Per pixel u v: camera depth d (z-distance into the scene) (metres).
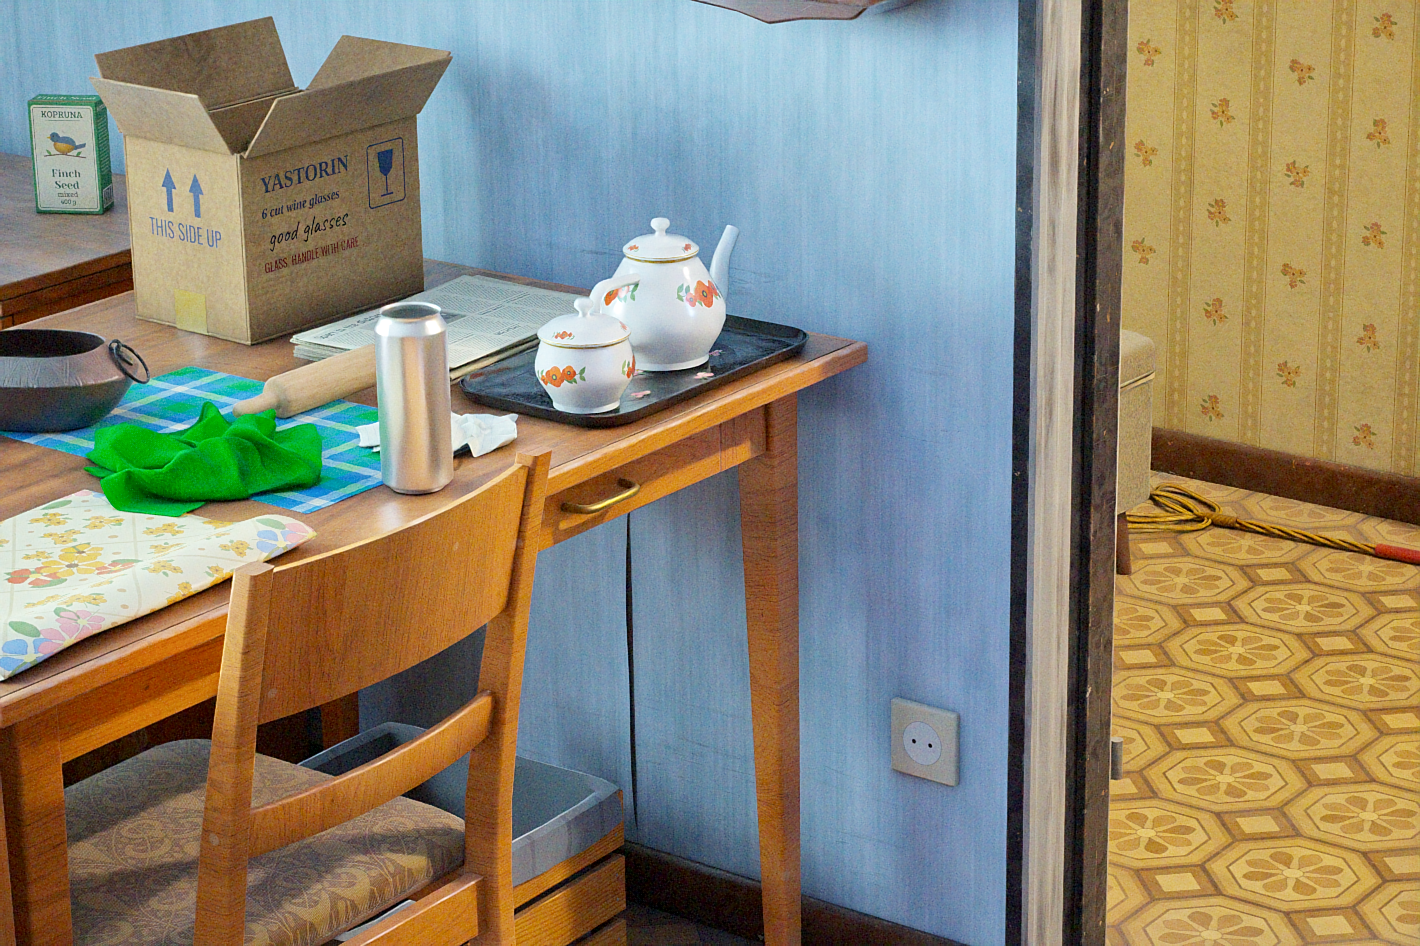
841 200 3.540
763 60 3.553
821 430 3.638
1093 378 3.538
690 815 3.907
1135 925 3.902
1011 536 3.523
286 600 2.665
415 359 3.034
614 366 3.275
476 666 4.054
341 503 3.064
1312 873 4.026
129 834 3.060
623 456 3.219
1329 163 5.127
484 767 3.020
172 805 3.119
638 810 3.955
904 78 3.450
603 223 3.746
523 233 3.822
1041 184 3.388
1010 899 3.653
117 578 2.824
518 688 2.994
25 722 2.726
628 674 3.900
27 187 4.101
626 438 3.233
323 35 3.928
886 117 3.477
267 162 3.517
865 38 3.466
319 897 2.935
